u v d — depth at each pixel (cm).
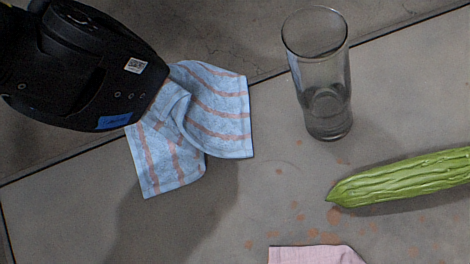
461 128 73.2
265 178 70.4
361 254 67.7
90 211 68.5
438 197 70.2
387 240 68.3
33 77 48.6
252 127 72.6
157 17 180.6
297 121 73.0
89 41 50.9
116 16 180.5
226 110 72.0
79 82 52.0
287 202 69.5
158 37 178.2
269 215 68.9
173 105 62.1
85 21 52.2
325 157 71.5
